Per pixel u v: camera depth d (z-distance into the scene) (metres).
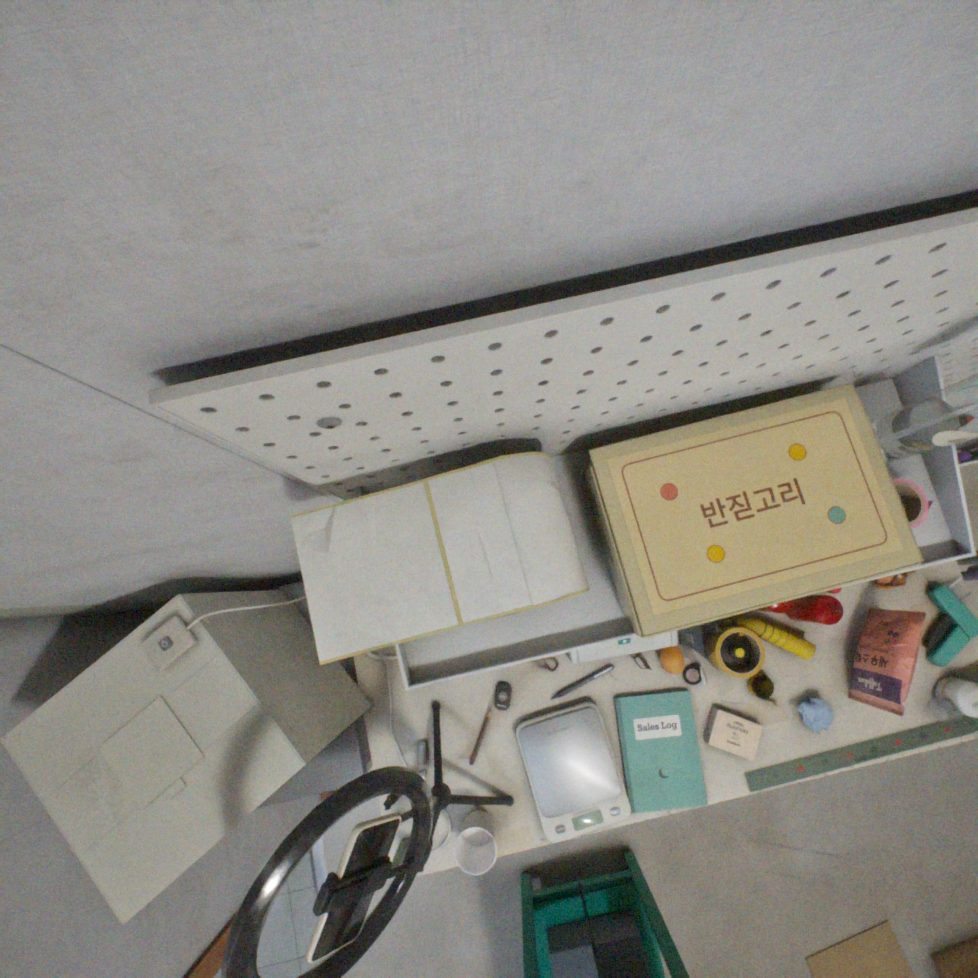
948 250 0.206
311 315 0.181
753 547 0.334
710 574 0.332
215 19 0.090
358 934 0.559
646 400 0.315
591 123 0.129
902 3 0.116
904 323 0.284
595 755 0.867
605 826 0.873
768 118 0.141
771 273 0.191
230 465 0.311
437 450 0.318
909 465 0.399
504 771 0.890
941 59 0.134
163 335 0.173
